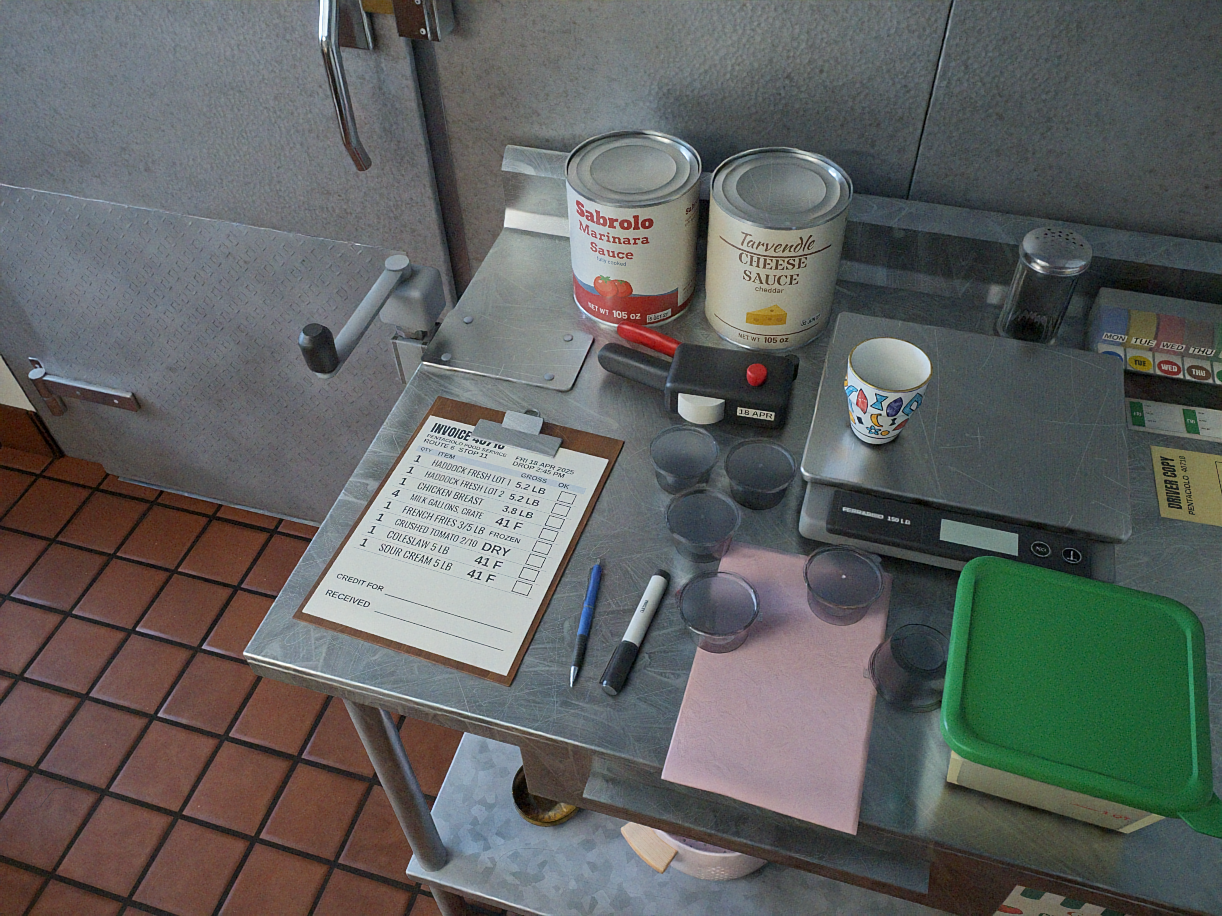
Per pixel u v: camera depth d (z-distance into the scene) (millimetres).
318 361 1017
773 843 862
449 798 1495
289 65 1331
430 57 1291
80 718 1900
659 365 1125
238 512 2225
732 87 1204
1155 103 1077
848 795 828
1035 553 928
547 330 1226
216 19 1312
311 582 993
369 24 1241
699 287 1280
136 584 2103
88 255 1740
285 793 1790
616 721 884
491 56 1268
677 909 1380
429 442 1109
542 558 999
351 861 1706
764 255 1095
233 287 1689
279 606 976
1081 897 803
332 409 1859
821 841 862
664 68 1212
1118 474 983
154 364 1921
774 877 1404
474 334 1225
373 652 938
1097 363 1087
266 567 2122
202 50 1355
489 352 1203
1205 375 1099
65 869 1712
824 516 978
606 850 1436
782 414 1087
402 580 987
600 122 1291
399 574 992
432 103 1341
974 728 760
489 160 1385
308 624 961
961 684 782
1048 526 949
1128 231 1167
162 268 1707
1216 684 890
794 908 1376
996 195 1206
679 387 1095
